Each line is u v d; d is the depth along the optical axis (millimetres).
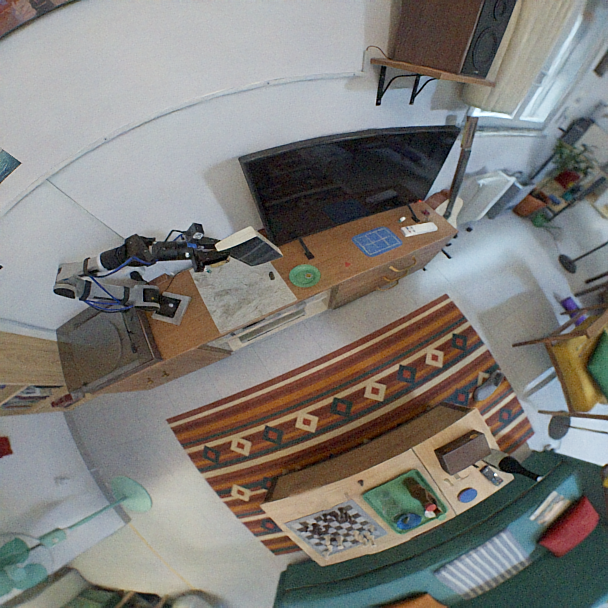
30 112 145
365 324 1309
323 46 241
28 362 637
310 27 183
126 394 1275
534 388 1041
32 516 410
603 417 512
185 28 131
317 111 453
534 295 1250
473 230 1471
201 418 1195
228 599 597
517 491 629
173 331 800
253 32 178
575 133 639
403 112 513
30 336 711
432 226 840
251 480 1044
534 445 899
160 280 881
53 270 541
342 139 427
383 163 553
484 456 584
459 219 1264
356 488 662
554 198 1297
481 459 582
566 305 1131
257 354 1305
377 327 1297
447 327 1250
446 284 1344
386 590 389
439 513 432
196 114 351
